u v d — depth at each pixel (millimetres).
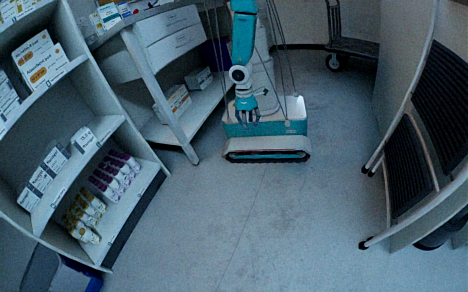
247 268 659
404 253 451
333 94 1310
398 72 581
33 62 344
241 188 949
